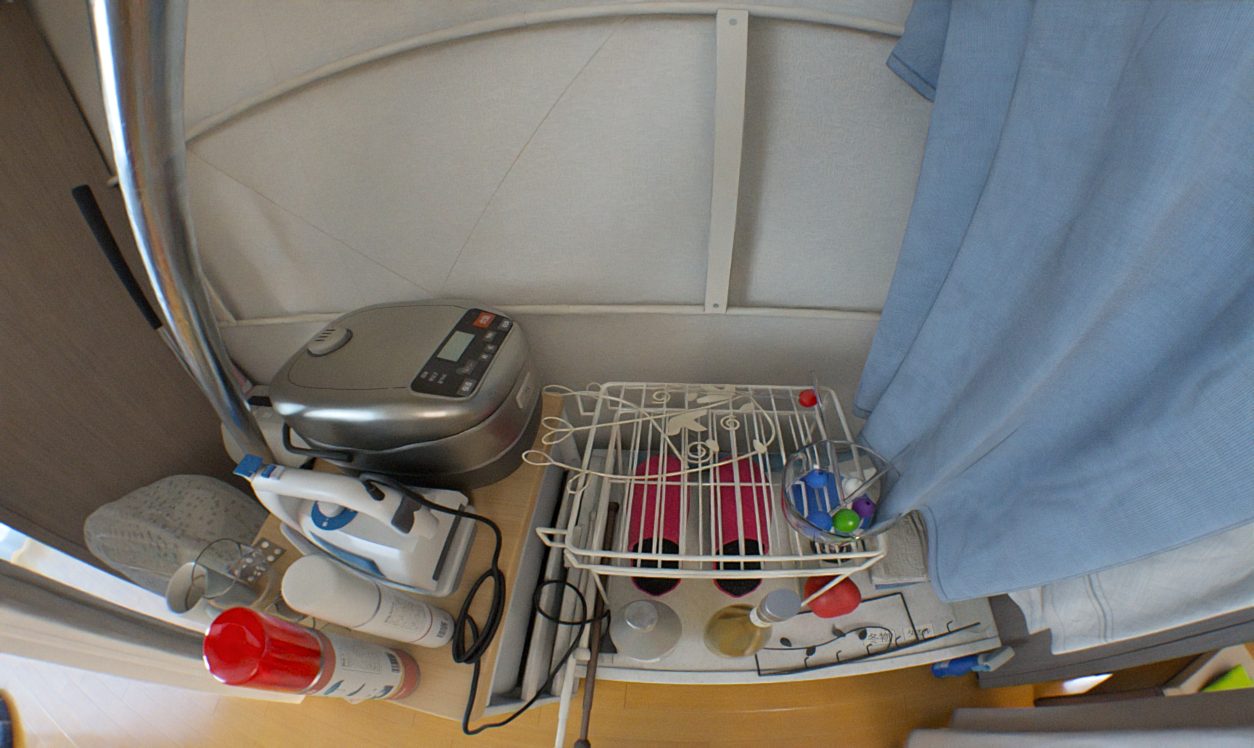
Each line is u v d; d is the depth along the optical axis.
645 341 0.633
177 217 0.107
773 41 0.302
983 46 0.169
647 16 0.291
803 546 0.605
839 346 0.614
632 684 0.703
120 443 0.422
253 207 0.446
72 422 0.324
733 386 0.468
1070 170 0.140
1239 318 0.069
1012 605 0.590
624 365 0.676
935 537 0.311
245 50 0.259
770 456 0.720
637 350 0.649
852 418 0.751
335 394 0.350
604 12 0.271
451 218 0.482
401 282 0.563
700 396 0.724
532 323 0.617
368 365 0.385
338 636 0.230
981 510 0.257
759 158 0.407
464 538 0.384
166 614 0.630
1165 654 0.222
